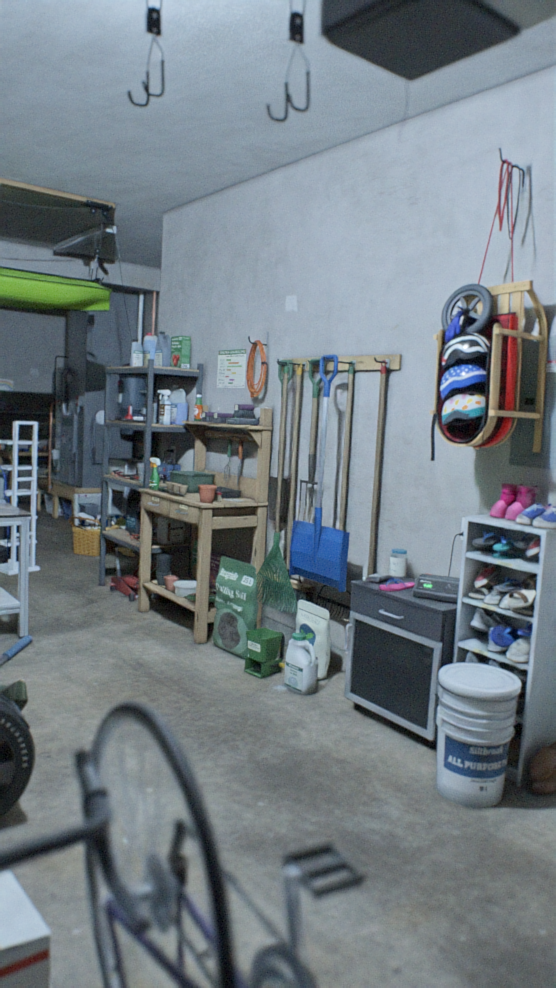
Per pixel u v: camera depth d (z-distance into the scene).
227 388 5.218
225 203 5.199
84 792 1.024
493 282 3.395
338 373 4.271
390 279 3.923
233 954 0.977
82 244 7.010
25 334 10.519
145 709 1.242
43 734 3.223
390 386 3.939
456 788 2.824
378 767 3.100
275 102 3.676
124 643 4.529
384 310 3.963
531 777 2.921
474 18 1.248
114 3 2.812
